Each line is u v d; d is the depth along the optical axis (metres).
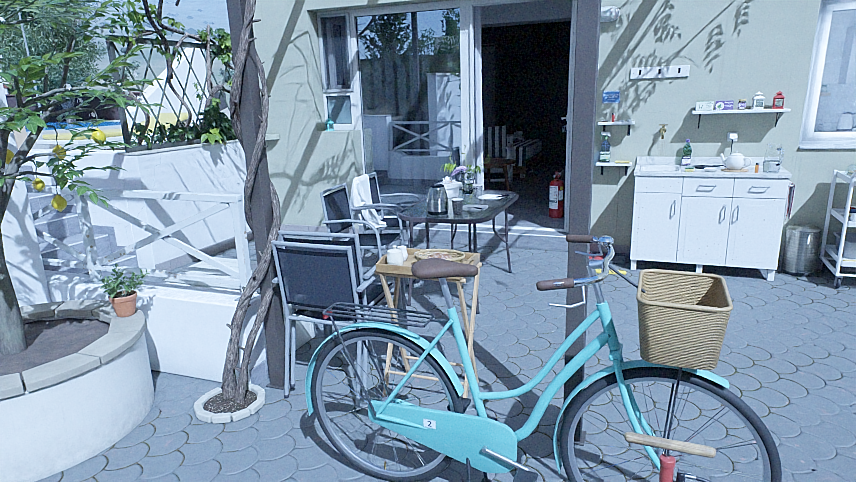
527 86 10.406
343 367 3.438
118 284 3.123
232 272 3.195
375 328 2.262
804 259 4.717
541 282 1.662
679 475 1.613
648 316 1.707
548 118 10.439
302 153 6.496
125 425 2.826
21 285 3.480
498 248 5.866
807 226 4.724
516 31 10.727
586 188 2.342
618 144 5.252
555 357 2.005
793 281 4.649
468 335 2.965
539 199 7.533
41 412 2.491
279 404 3.055
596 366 3.351
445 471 2.477
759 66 4.719
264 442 2.729
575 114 2.286
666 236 4.842
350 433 2.774
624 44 5.031
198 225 5.794
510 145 8.409
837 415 2.815
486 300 4.441
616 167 5.308
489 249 5.838
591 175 2.343
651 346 1.735
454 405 2.202
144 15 5.099
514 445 2.104
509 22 8.281
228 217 6.191
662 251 4.884
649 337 1.728
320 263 2.846
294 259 2.899
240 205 3.055
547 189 8.238
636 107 5.121
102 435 2.709
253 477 2.486
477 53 5.816
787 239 4.792
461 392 2.182
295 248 2.978
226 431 2.832
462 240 6.052
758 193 4.520
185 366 3.374
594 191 5.434
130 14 4.805
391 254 2.886
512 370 3.334
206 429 2.854
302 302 2.989
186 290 3.387
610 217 5.441
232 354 3.024
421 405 2.996
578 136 2.303
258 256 3.049
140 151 5.186
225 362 3.047
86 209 3.490
